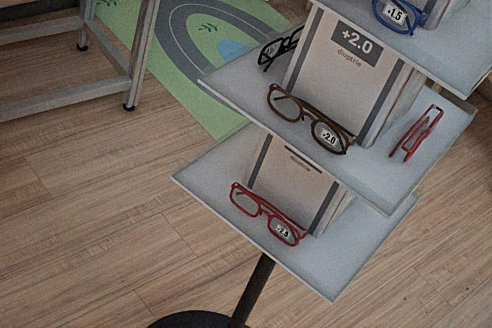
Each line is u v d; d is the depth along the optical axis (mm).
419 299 1926
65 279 1661
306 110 889
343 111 856
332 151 835
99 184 1919
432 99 996
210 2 2801
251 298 1269
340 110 858
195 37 2581
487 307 1973
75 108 2119
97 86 2011
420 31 724
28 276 1637
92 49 2361
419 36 714
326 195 942
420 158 882
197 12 2717
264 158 984
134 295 1684
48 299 1606
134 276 1726
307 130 859
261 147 978
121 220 1847
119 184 1939
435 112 972
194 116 2242
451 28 752
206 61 2486
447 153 2485
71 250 1729
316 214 971
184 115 2234
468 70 691
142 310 1659
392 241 2070
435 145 913
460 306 1948
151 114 2194
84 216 1821
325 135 830
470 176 2422
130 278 1718
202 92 2346
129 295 1680
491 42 757
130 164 2008
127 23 2531
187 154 2105
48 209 1804
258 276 1220
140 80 2094
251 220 988
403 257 2033
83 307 1618
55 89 2158
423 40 710
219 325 1673
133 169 1997
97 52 2356
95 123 2094
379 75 797
